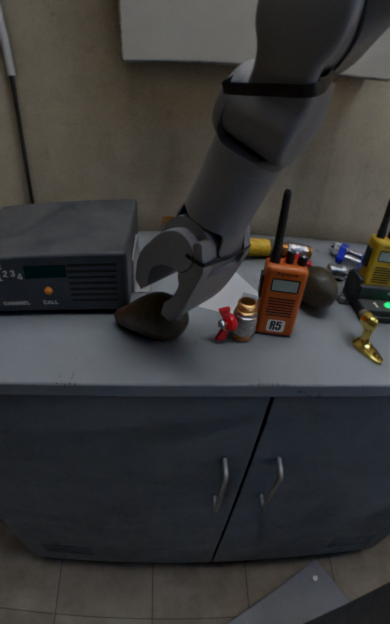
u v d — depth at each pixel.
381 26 0.178
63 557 1.028
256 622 0.968
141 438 0.562
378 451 0.608
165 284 0.614
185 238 0.335
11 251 0.486
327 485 0.693
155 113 0.597
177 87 0.562
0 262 0.480
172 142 0.638
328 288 0.516
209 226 0.323
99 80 0.550
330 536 0.927
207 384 0.456
